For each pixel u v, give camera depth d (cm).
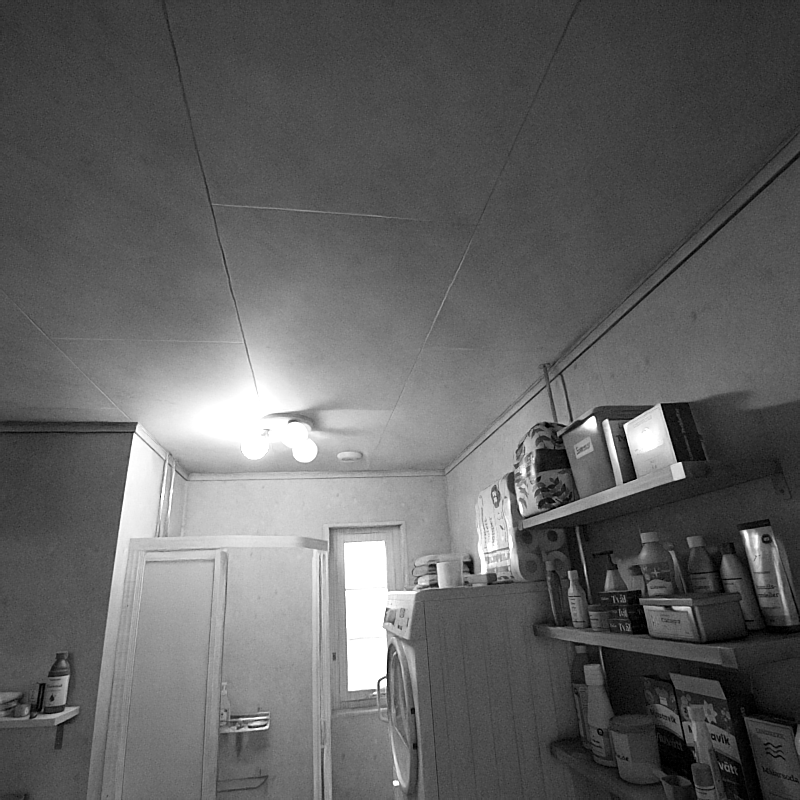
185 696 185.3
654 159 93.1
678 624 89.3
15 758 155.5
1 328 132.5
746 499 100.2
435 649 139.9
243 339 149.1
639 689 132.1
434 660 138.6
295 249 111.8
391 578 308.3
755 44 71.6
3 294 118.2
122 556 195.3
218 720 187.3
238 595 278.9
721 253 107.1
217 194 94.5
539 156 91.2
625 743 105.3
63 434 203.1
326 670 238.4
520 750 133.0
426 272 123.6
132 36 65.5
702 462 89.0
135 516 210.9
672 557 113.2
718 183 99.8
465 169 93.2
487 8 65.8
